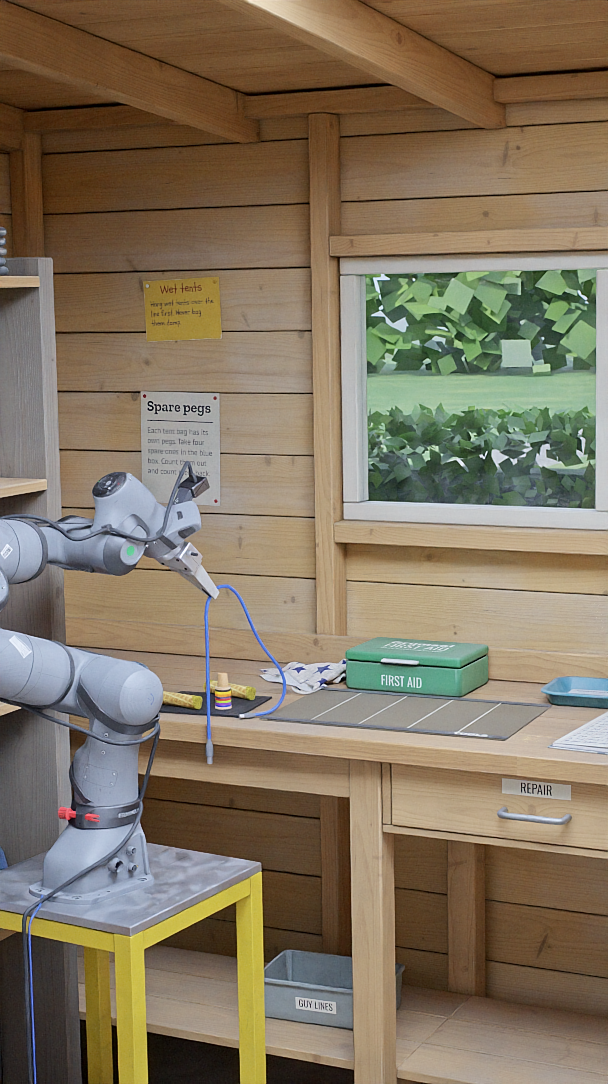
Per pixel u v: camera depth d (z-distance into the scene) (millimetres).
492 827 3324
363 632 4103
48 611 3491
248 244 4106
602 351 3750
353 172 3974
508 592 3939
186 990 3977
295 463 4124
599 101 3719
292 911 4276
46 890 3074
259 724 3509
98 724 3062
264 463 4158
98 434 4344
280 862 4272
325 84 3879
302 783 3497
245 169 4086
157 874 3179
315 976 3939
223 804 4320
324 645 4039
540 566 3899
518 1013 3819
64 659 3013
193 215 4158
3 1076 3683
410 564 4031
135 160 4206
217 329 4166
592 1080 3487
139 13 3276
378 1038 3483
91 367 4328
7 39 3202
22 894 3084
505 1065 3562
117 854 3092
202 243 4157
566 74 3669
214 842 4345
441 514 3951
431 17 3257
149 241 4217
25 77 3876
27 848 3584
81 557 3246
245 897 3222
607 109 3714
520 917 4024
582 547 3780
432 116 3879
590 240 3690
